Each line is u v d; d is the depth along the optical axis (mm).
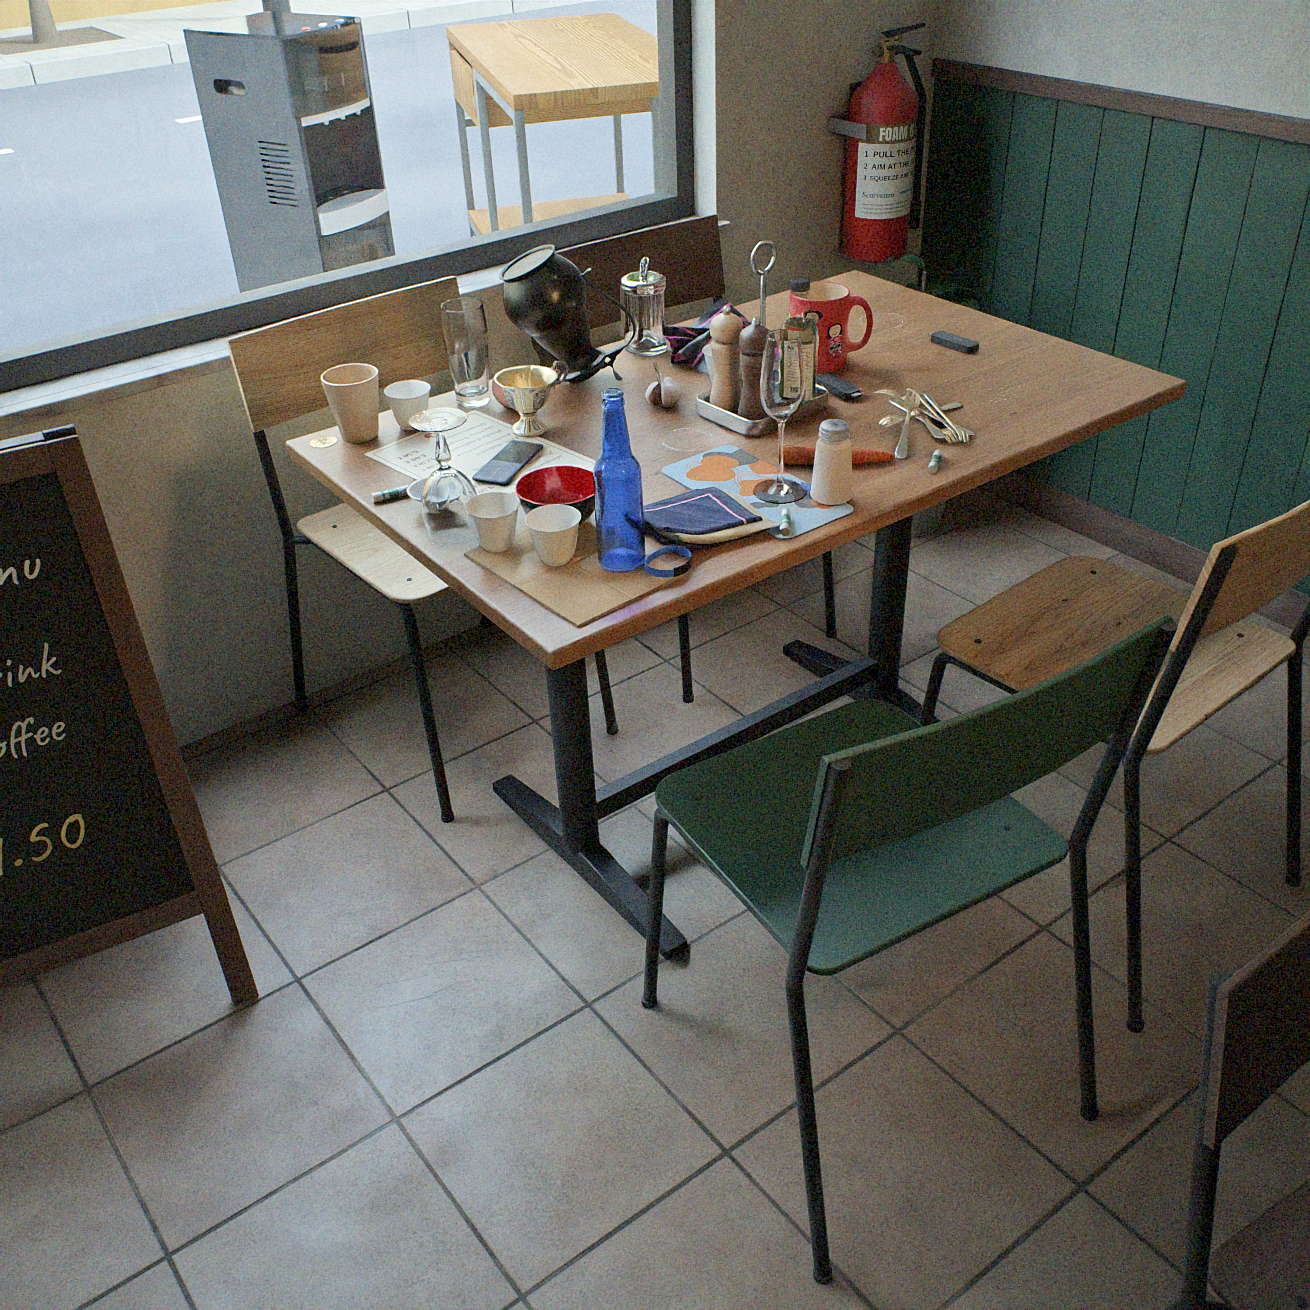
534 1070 1933
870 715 1863
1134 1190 1738
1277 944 1026
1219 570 1548
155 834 1928
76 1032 2023
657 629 2904
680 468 1867
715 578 1618
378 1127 1862
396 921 2195
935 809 1369
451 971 2099
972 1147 1801
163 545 2404
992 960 2077
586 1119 1860
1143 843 2284
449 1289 1659
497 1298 1647
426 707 2277
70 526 1769
